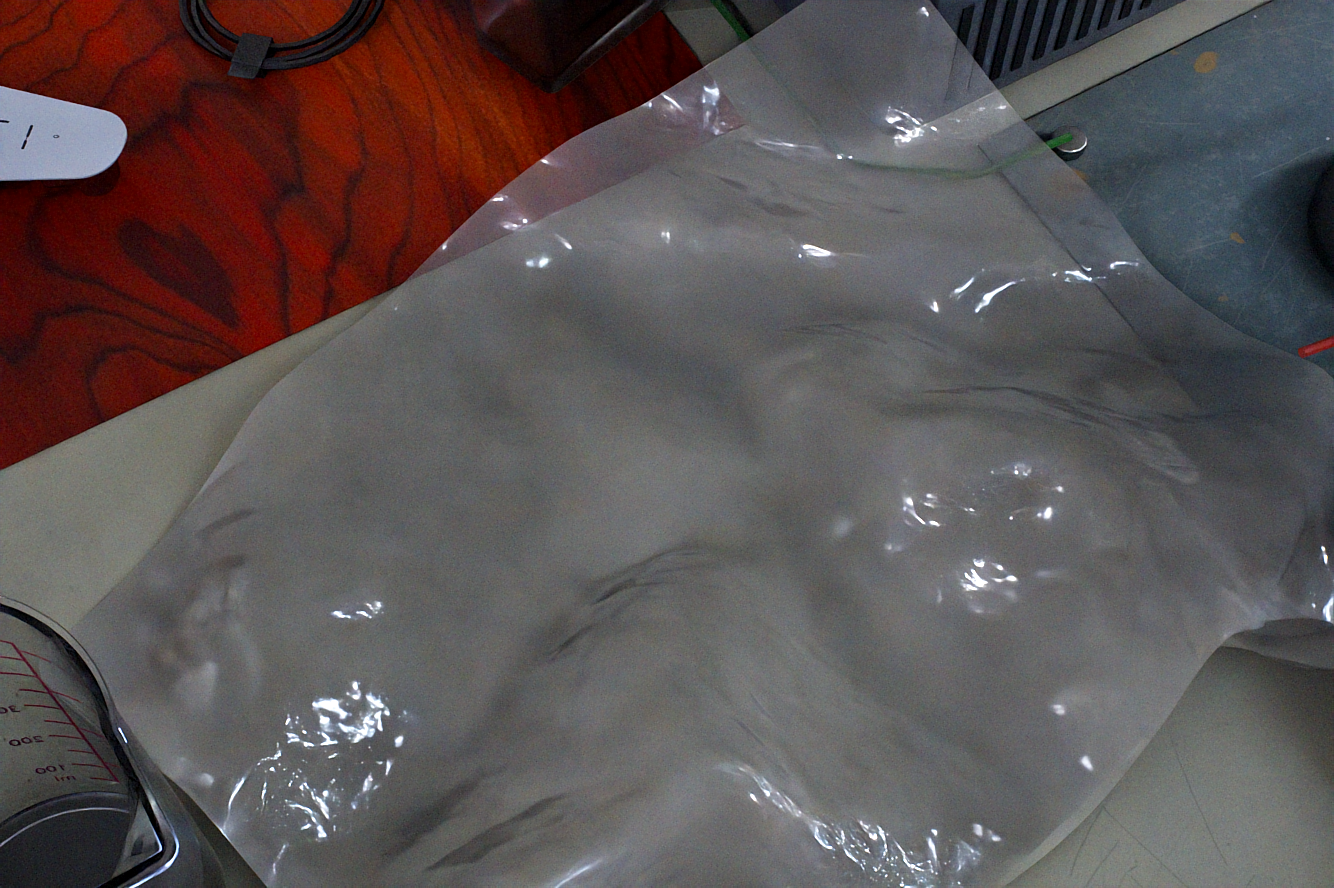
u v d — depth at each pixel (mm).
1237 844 481
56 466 541
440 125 604
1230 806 486
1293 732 496
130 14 630
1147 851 480
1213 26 625
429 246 579
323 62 618
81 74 616
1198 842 481
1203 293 567
